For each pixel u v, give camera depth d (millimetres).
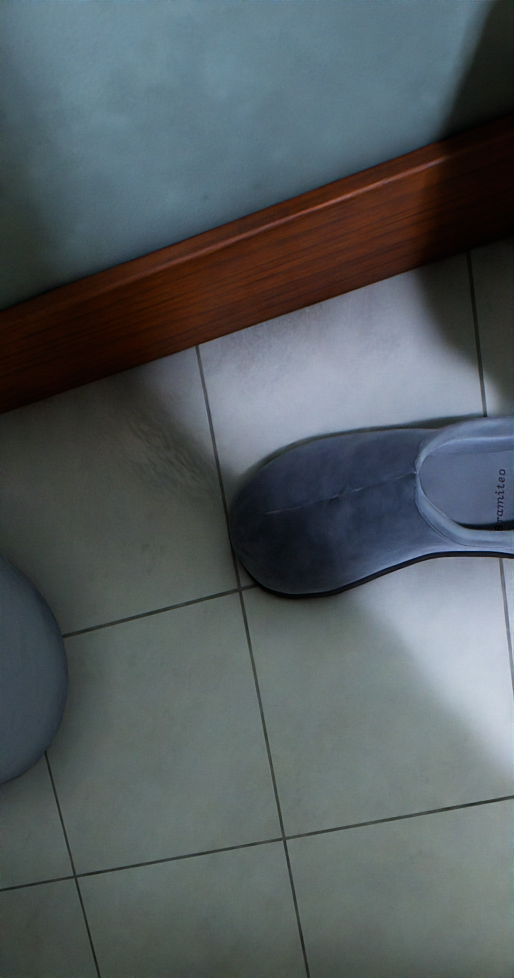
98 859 613
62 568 560
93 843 610
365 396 494
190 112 343
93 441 534
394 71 344
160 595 551
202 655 556
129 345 489
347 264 453
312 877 582
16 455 546
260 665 550
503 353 474
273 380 502
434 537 460
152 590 551
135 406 523
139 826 599
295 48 323
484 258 464
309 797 567
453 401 486
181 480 529
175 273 431
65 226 395
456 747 538
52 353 481
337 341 490
